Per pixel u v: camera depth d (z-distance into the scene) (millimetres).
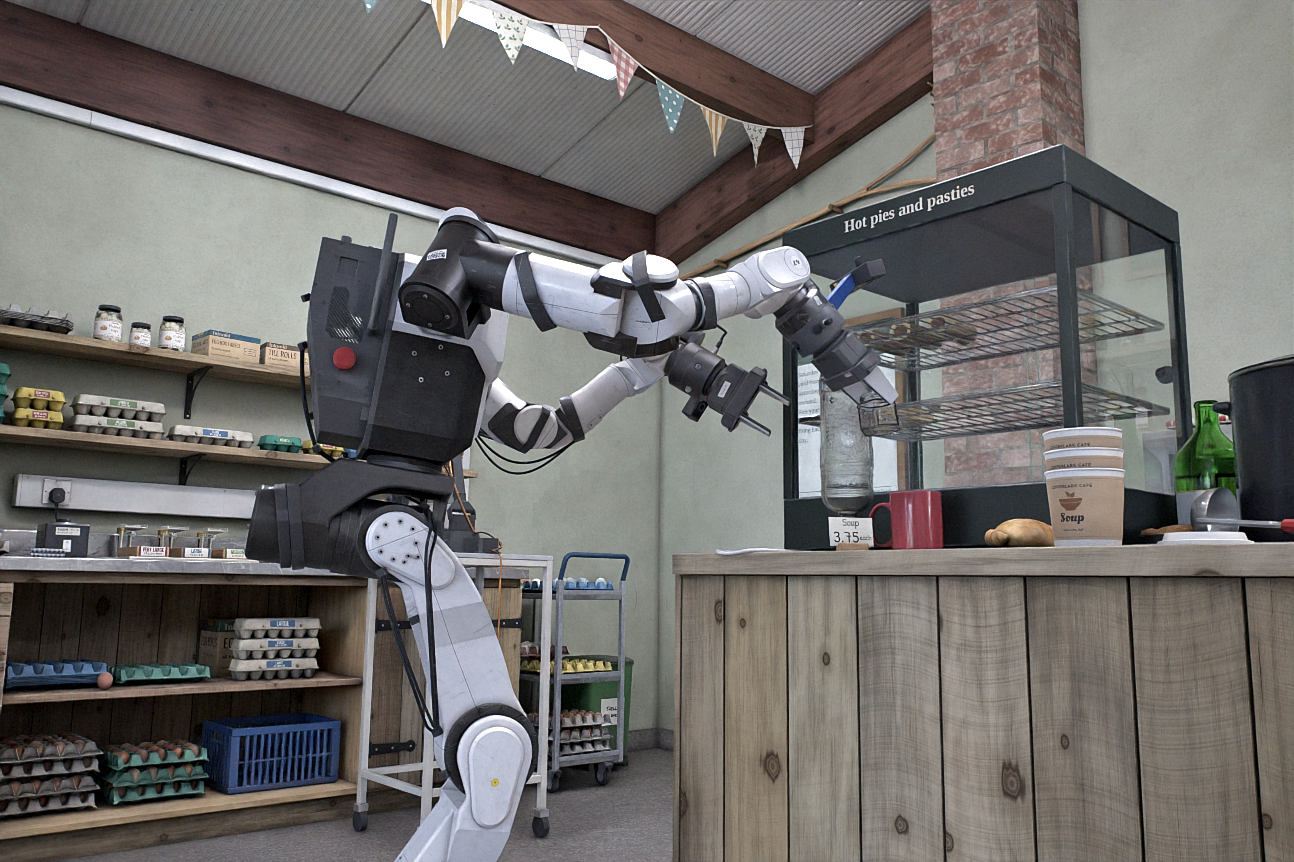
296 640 3744
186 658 3900
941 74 4120
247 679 3675
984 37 3990
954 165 4028
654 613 5491
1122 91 3901
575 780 4474
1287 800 1095
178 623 3894
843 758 1525
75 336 3527
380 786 3737
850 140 4820
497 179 5018
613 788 4311
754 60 4610
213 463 4053
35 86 3708
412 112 4582
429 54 4257
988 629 1374
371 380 1533
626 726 4847
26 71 3693
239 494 4033
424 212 4763
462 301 1413
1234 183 3564
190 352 4039
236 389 4143
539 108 4692
